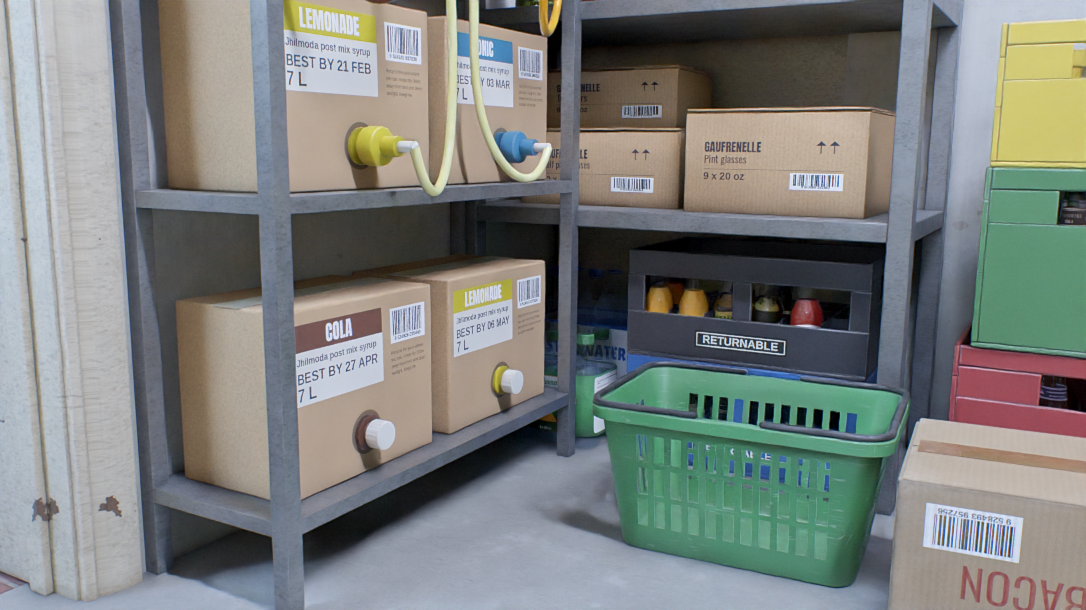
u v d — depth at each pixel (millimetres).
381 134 1169
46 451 1138
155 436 1198
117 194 1147
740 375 1450
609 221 1611
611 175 1711
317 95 1123
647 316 1660
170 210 1216
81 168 1084
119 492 1165
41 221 1077
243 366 1147
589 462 1675
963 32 1653
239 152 1100
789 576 1225
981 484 992
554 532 1370
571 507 1465
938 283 1698
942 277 1727
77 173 1083
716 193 1568
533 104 1561
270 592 1179
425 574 1232
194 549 1301
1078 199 1484
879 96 1737
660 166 1661
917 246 1741
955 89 1651
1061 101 1220
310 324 1150
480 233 1762
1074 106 1214
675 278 1855
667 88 1667
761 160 1523
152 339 1181
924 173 1717
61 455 1123
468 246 1763
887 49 1719
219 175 1123
